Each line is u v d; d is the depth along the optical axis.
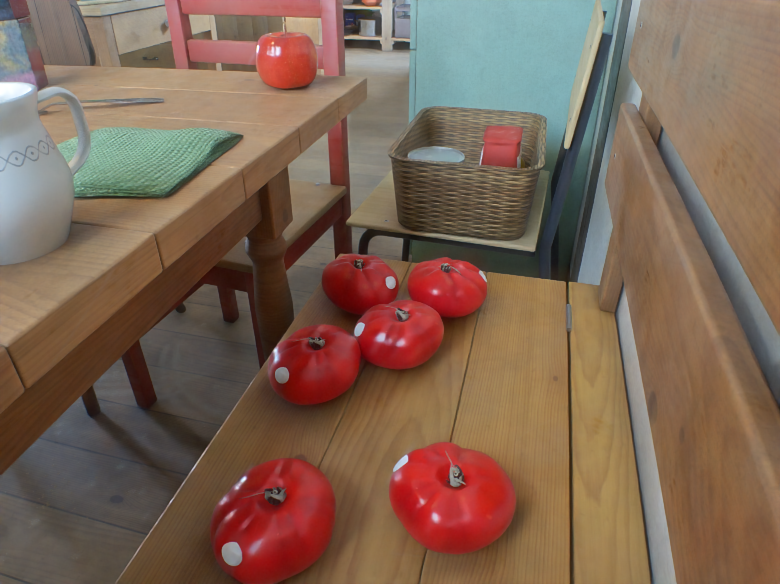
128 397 1.294
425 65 1.380
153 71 0.800
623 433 0.594
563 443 0.583
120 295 0.331
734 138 0.292
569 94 1.332
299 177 2.486
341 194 1.179
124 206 0.390
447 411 0.623
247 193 0.470
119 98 0.662
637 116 0.649
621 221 0.598
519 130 0.970
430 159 0.993
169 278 0.548
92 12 1.597
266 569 0.417
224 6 1.095
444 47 1.347
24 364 0.268
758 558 0.205
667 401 0.351
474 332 0.750
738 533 0.226
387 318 0.661
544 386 0.658
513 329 0.754
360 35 5.369
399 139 1.031
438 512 0.442
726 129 0.306
